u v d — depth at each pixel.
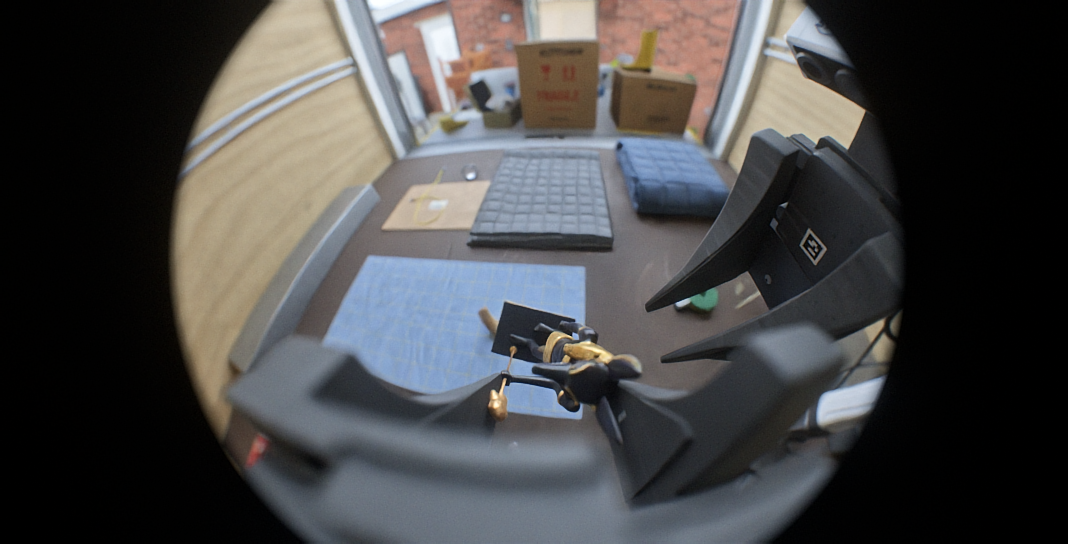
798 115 0.522
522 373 0.494
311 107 0.680
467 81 2.238
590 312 0.577
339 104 0.819
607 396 0.086
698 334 0.504
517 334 0.247
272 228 0.607
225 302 0.424
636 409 0.068
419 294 0.647
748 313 0.514
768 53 0.552
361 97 0.939
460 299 0.628
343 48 0.731
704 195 0.697
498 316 0.588
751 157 0.074
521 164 1.014
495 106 1.391
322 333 0.573
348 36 0.696
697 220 0.751
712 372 0.441
